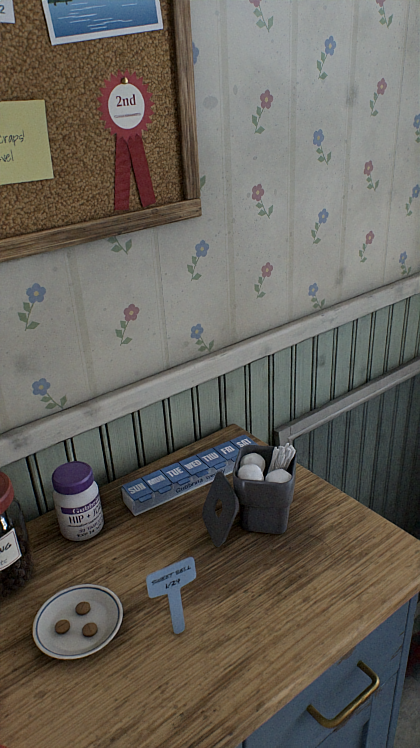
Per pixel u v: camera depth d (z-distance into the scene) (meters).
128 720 0.587
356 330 1.206
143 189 0.792
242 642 0.658
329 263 1.093
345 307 1.133
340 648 0.650
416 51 1.038
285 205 0.974
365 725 0.866
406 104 1.070
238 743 0.580
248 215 0.933
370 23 0.950
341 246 1.097
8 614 0.707
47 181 0.711
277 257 1.005
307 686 0.680
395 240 1.193
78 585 0.721
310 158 0.972
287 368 1.111
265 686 0.611
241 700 0.599
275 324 1.060
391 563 0.748
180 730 0.576
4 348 0.760
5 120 0.656
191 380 0.950
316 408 1.209
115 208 0.777
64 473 0.787
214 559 0.768
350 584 0.722
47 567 0.769
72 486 0.766
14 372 0.780
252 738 0.641
